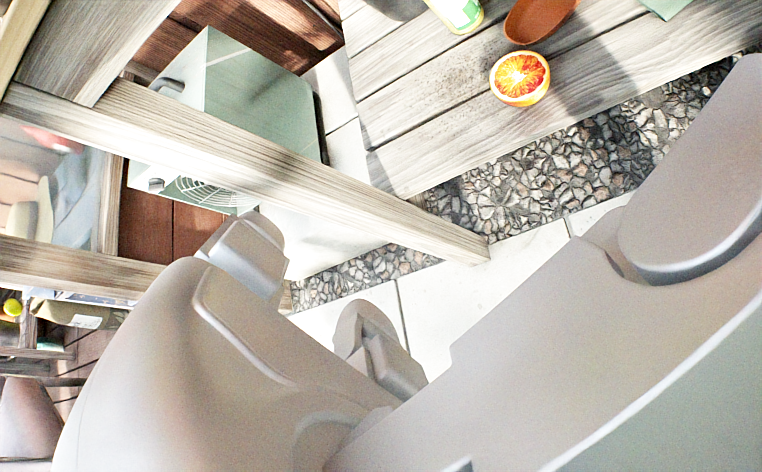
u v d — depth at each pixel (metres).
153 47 0.961
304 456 0.052
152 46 0.957
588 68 0.509
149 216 0.928
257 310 0.081
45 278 0.684
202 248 0.114
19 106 0.276
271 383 0.062
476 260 0.840
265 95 0.776
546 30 0.547
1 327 1.865
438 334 0.894
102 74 0.275
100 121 0.316
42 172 1.295
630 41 0.481
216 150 0.397
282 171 0.462
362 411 0.071
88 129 0.320
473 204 0.905
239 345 0.065
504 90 0.525
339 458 0.051
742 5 0.402
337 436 0.062
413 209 0.667
